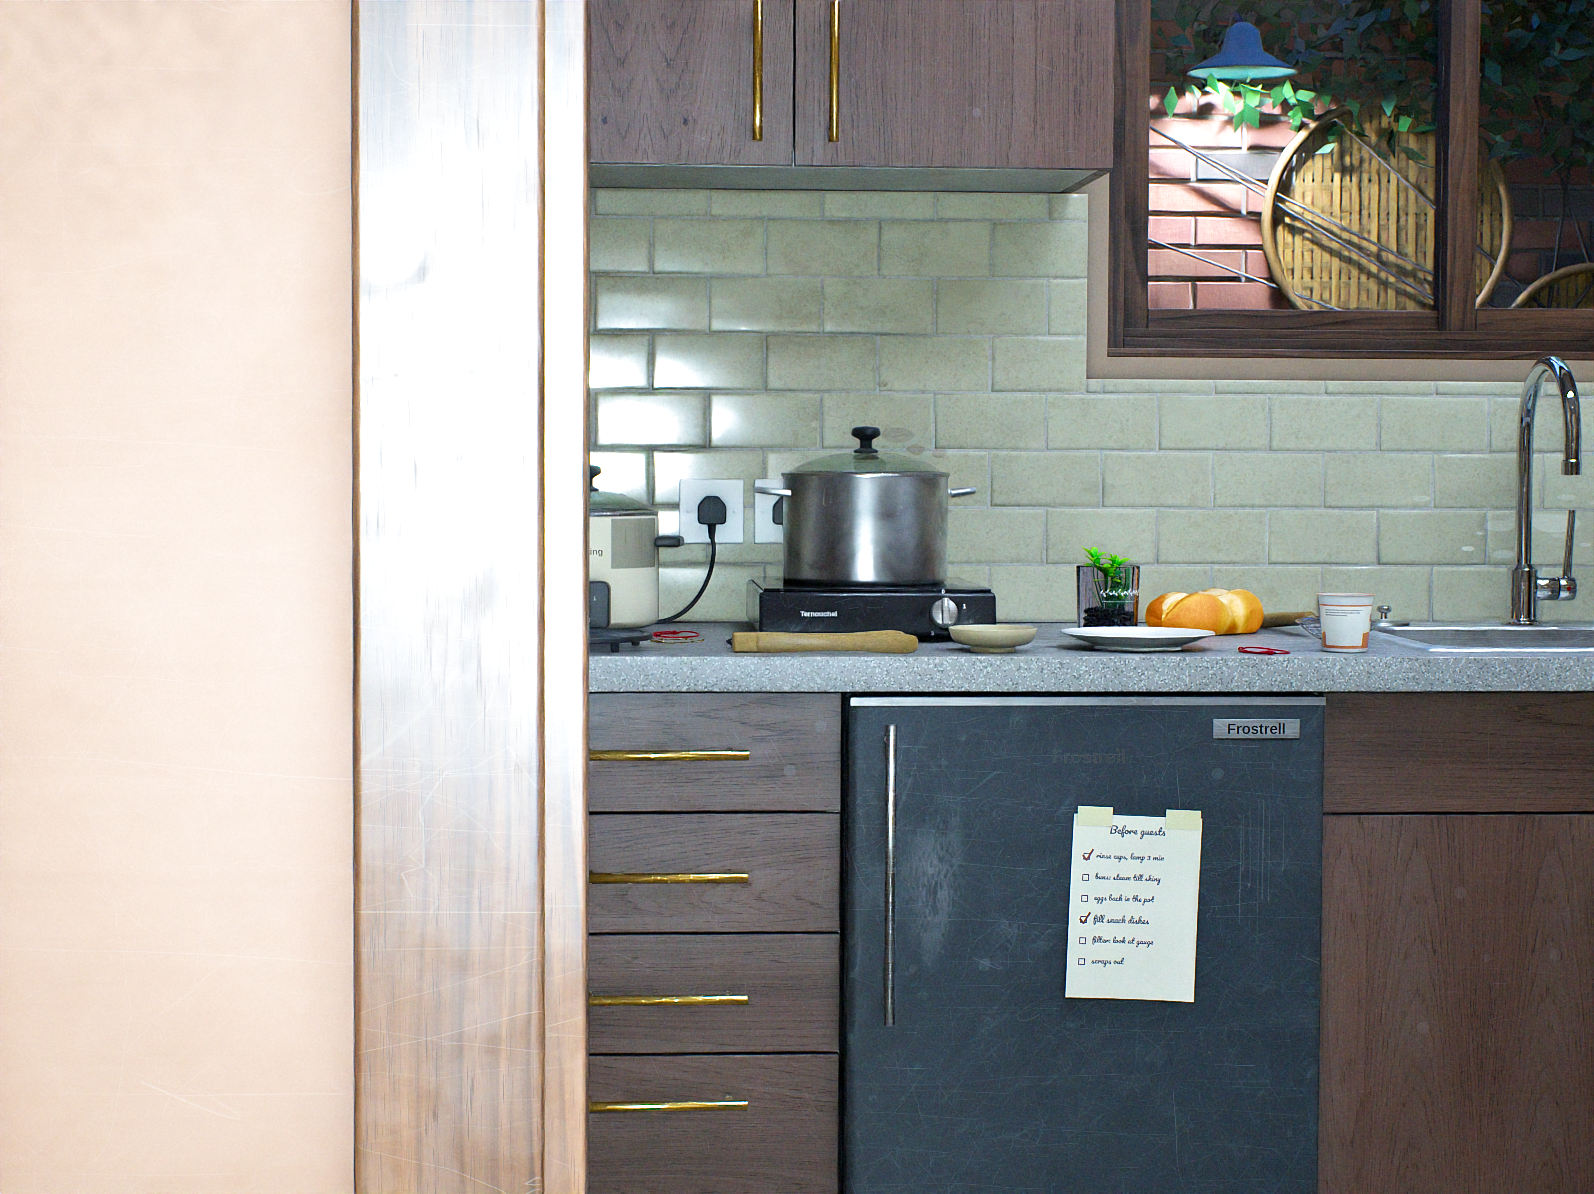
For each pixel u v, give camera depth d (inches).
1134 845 129.67
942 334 152.29
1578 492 155.00
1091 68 139.61
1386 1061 132.63
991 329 152.37
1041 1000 129.78
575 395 37.92
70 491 37.57
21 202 37.34
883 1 138.76
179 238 37.50
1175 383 153.19
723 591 152.11
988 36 139.19
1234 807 129.93
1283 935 130.39
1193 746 129.66
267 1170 38.20
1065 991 129.83
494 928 37.73
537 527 37.51
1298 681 129.84
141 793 37.83
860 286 151.81
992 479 152.80
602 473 151.35
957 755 128.95
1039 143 139.63
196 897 37.95
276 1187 38.22
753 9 136.82
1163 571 153.68
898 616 137.77
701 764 129.76
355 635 37.45
